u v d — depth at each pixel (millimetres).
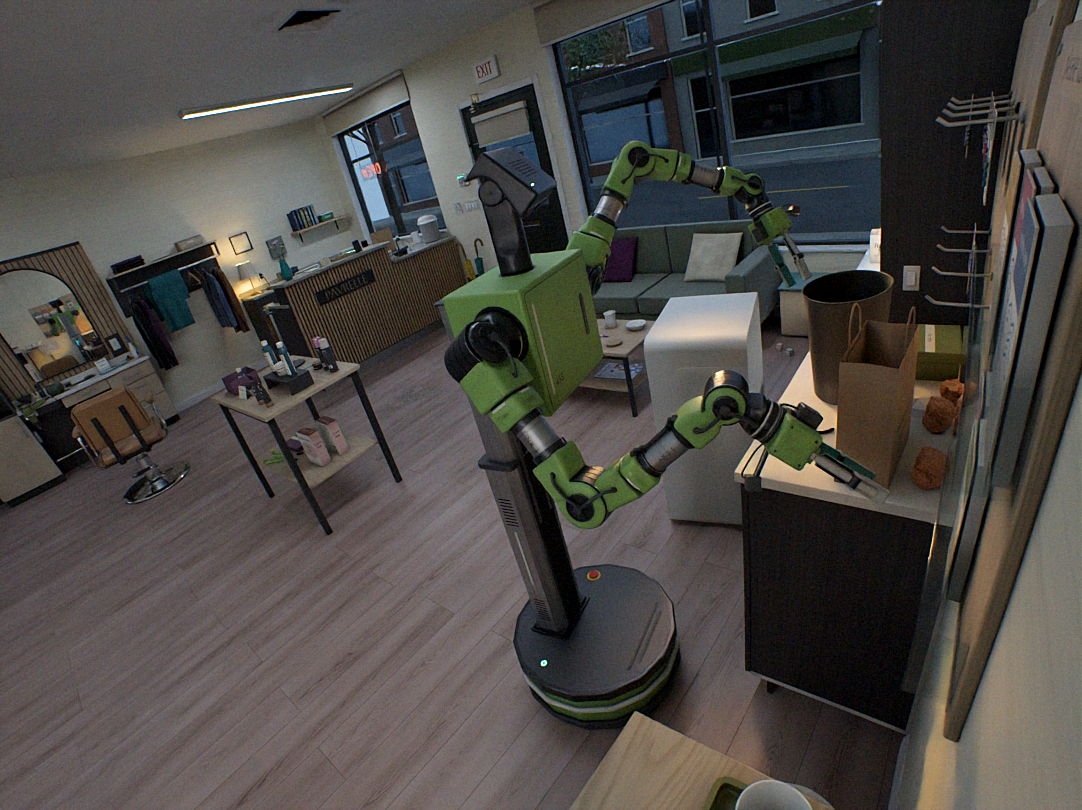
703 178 1283
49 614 2771
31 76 2567
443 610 2188
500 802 1429
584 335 1193
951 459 1022
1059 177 372
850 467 785
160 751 1805
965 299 1354
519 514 1404
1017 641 336
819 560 1160
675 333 1930
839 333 1181
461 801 1453
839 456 791
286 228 6453
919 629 1068
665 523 2342
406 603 2272
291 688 1965
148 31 2444
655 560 2161
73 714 2059
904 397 967
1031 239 305
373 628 2177
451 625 2104
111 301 5069
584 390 3706
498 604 2151
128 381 5005
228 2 2401
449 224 5868
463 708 1746
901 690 1181
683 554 2150
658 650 1492
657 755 642
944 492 950
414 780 1540
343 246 7107
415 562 2507
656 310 3790
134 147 4675
